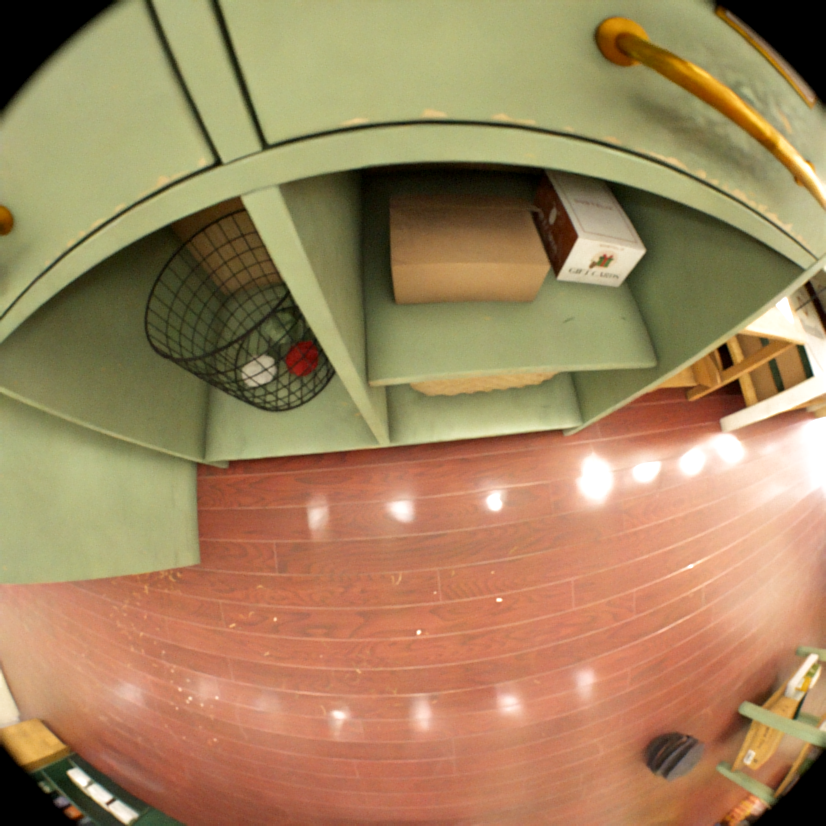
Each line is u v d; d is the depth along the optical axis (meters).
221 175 0.086
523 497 0.698
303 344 0.625
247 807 0.426
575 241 0.325
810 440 0.695
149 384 0.452
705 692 0.501
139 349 0.421
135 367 0.413
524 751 0.522
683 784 0.354
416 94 0.069
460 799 0.475
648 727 0.498
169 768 0.440
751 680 0.468
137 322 0.410
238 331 0.696
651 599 0.618
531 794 0.465
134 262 0.376
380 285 0.399
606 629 0.607
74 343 0.269
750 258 0.169
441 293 0.371
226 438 0.631
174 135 0.059
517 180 0.463
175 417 0.529
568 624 0.618
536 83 0.061
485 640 0.619
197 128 0.062
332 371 0.663
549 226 0.386
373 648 0.618
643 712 0.520
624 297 0.396
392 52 0.051
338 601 0.647
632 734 0.499
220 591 0.647
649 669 0.561
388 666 0.606
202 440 0.621
